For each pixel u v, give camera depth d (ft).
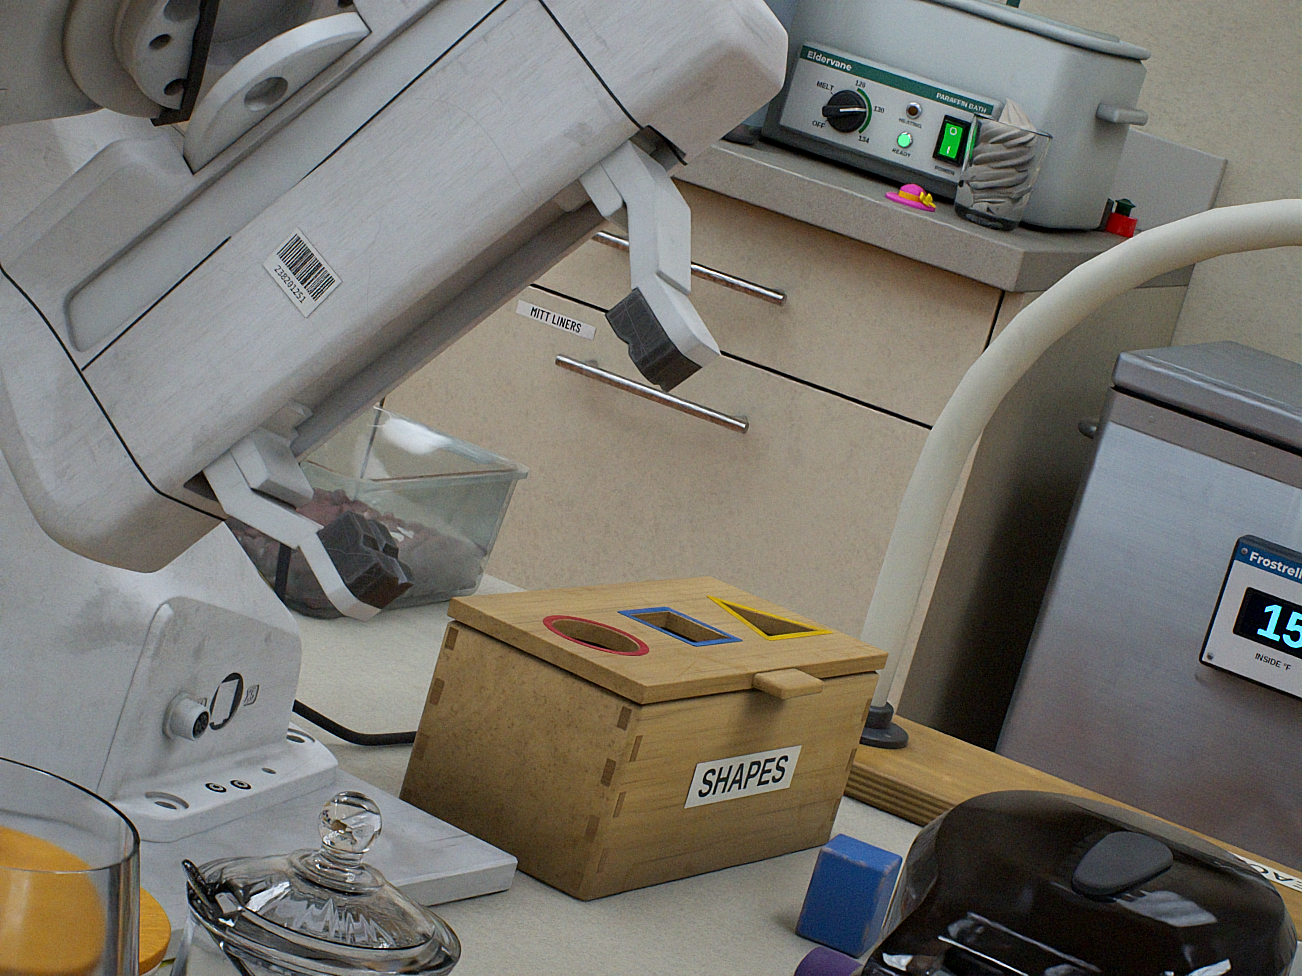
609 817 4.365
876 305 9.927
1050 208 10.225
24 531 3.916
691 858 4.601
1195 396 9.665
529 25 2.391
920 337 9.878
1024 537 10.632
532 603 4.579
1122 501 9.775
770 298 9.909
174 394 2.440
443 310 2.479
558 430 10.380
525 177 2.366
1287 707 9.614
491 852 4.325
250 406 2.417
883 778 5.228
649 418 10.251
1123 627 9.799
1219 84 11.388
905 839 5.117
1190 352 10.185
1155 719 9.778
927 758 5.395
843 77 10.307
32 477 2.466
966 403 5.298
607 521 10.332
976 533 10.119
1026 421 10.202
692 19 2.338
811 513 10.056
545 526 10.420
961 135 10.138
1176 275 11.268
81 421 2.468
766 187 9.904
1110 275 5.192
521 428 10.431
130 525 2.457
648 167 2.369
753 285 9.934
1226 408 9.630
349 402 2.494
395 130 2.416
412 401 10.581
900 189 9.925
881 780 5.229
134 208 2.479
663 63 2.341
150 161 2.473
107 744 3.968
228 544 4.169
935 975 1.973
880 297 9.920
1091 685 9.851
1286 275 11.338
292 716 4.825
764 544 10.125
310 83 2.453
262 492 2.442
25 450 2.470
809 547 10.066
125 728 3.971
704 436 10.181
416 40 2.435
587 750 4.373
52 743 3.951
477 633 4.467
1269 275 11.362
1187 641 9.723
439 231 2.382
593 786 4.370
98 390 2.469
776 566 10.114
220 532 4.137
